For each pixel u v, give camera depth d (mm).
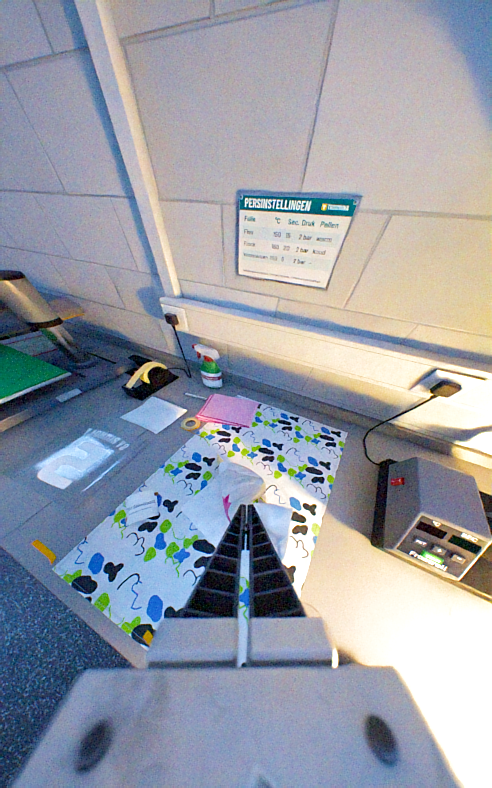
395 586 379
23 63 338
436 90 215
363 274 368
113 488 480
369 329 441
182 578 367
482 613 359
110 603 338
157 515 442
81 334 1065
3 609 781
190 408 700
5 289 503
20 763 567
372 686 52
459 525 332
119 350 965
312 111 257
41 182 497
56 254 684
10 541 393
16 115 404
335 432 658
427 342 413
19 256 786
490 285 312
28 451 539
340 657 311
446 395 405
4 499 448
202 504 461
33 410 607
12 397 511
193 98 290
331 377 597
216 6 230
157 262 511
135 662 296
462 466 591
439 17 189
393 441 646
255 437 621
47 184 494
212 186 361
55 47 308
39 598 809
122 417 646
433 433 600
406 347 427
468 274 312
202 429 632
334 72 231
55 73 331
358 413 661
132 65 290
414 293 359
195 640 65
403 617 348
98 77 299
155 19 253
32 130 413
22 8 292
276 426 661
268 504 172
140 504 441
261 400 756
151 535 414
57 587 349
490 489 541
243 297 511
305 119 264
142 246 518
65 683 668
